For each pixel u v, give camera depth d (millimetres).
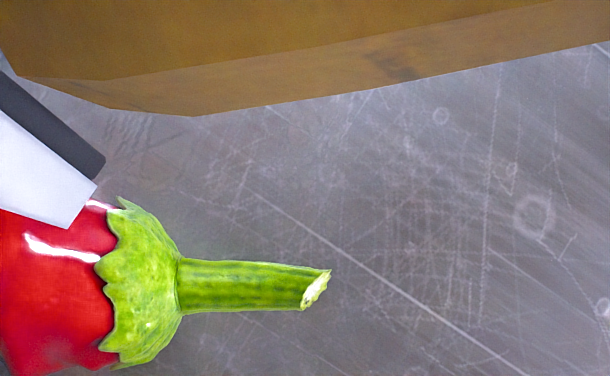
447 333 235
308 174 230
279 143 229
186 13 58
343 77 66
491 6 56
